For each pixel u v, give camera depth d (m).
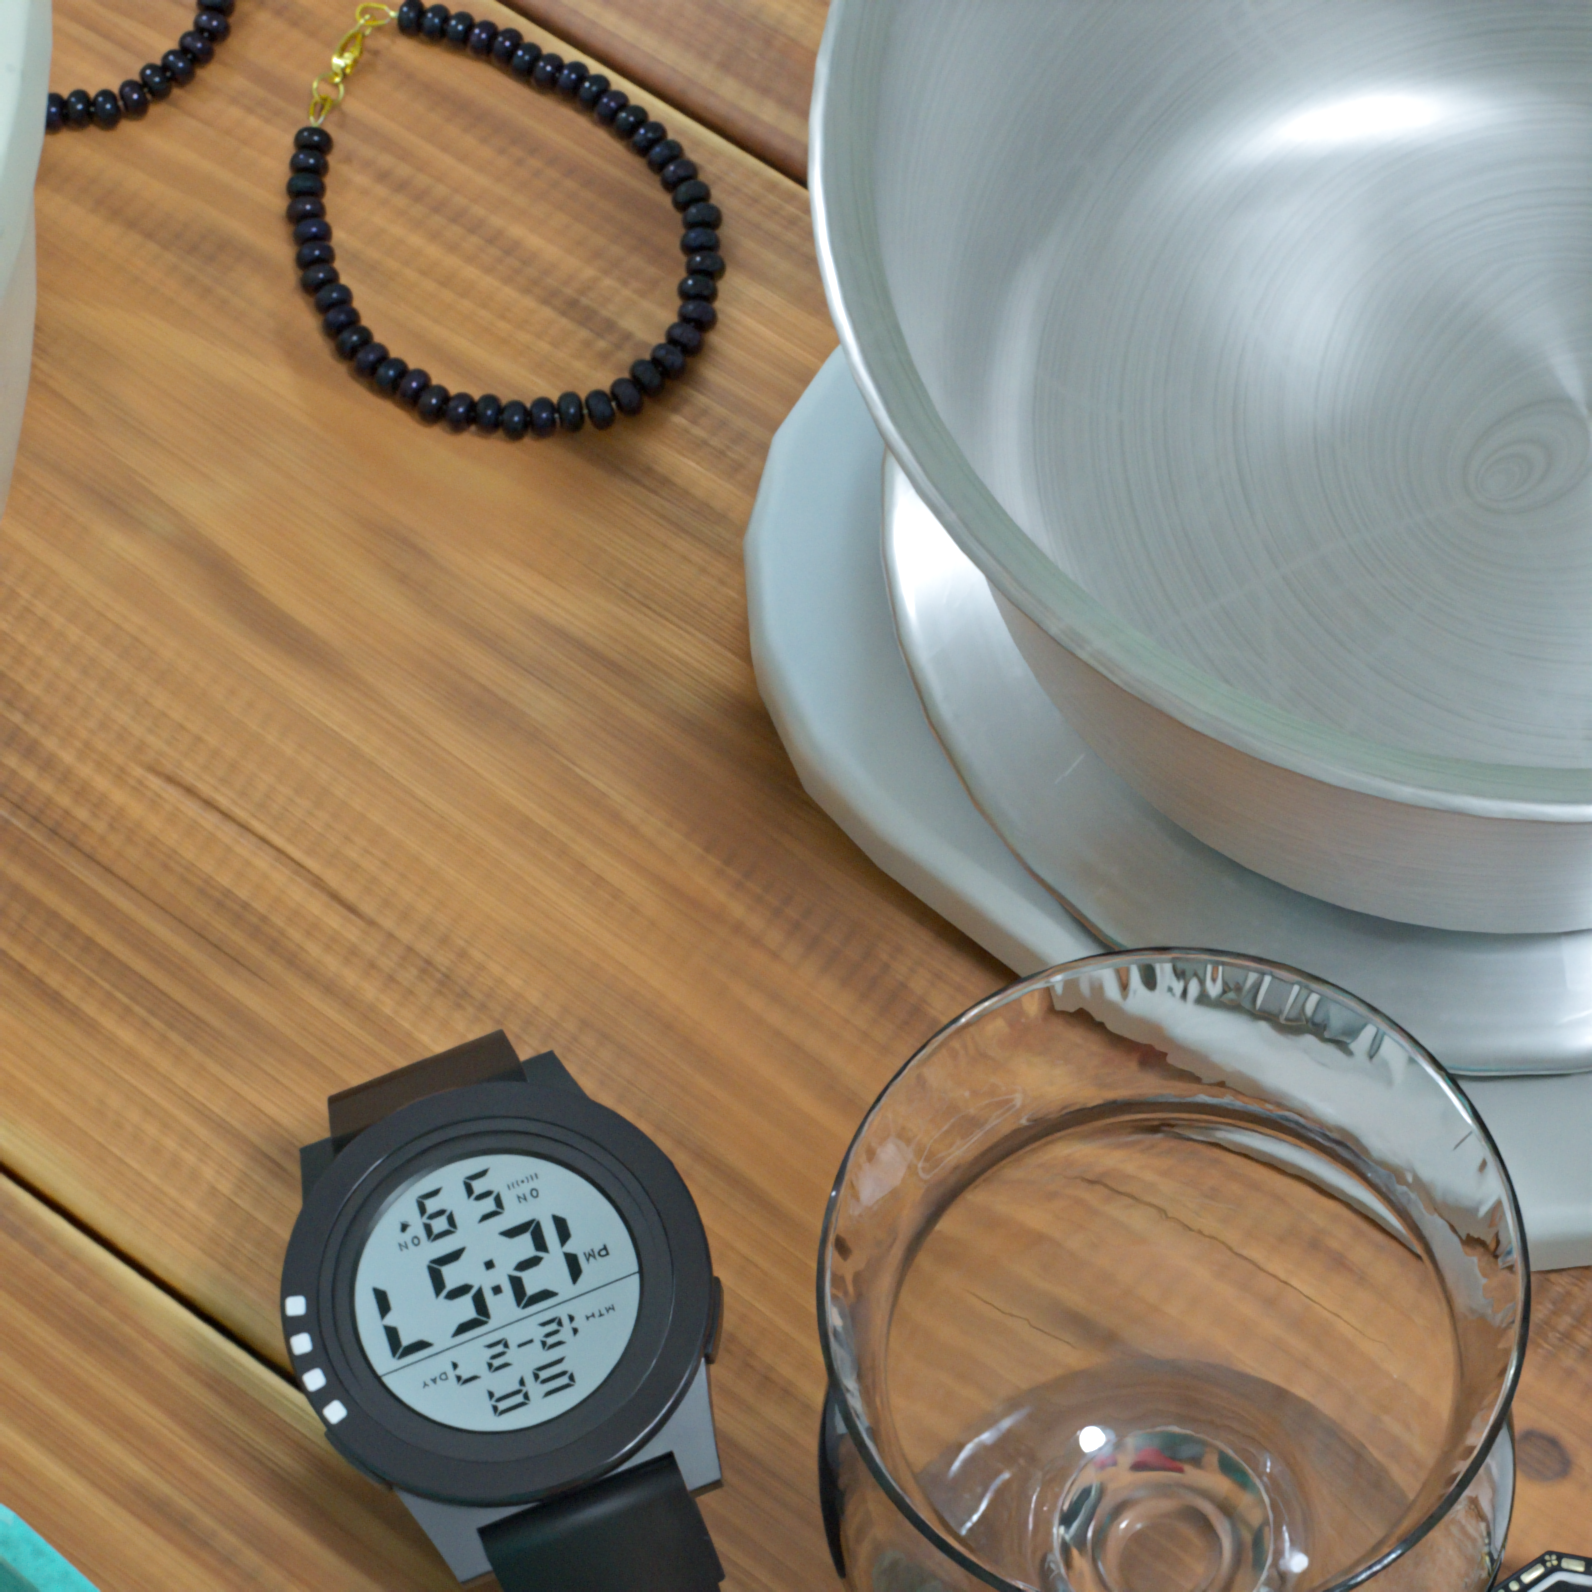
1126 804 0.526
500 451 0.578
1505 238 0.551
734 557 0.573
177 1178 0.543
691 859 0.559
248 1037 0.550
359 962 0.553
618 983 0.553
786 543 0.547
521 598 0.571
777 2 0.602
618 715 0.565
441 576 0.571
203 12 0.593
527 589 0.571
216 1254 0.540
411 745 0.563
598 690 0.566
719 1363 0.537
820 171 0.457
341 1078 0.548
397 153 0.593
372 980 0.553
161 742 0.563
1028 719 0.529
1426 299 0.548
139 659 0.567
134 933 0.554
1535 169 0.554
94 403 0.579
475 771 0.562
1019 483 0.532
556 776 0.562
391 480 0.576
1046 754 0.528
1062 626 0.440
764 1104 0.548
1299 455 0.541
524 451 0.578
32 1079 0.547
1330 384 0.544
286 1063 0.549
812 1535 0.530
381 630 0.569
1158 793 0.499
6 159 0.446
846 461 0.551
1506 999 0.519
